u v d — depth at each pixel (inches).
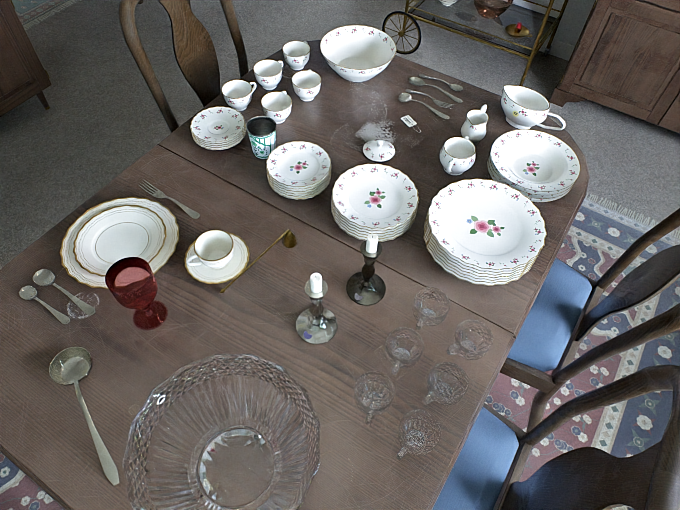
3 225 87.20
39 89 98.55
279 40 120.67
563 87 105.10
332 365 42.05
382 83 63.80
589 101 110.13
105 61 114.43
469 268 44.78
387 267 47.83
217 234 46.92
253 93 62.10
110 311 44.47
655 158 100.36
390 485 36.85
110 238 48.28
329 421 39.40
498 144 53.44
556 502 37.03
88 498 35.91
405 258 48.44
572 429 69.10
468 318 44.87
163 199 52.00
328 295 45.90
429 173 54.97
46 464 37.14
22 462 37.18
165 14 125.98
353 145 57.22
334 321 44.10
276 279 46.76
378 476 37.18
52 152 97.55
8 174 94.02
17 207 89.55
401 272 47.51
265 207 51.69
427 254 48.77
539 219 47.16
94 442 37.06
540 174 52.76
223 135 55.35
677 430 30.02
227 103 59.02
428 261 48.30
